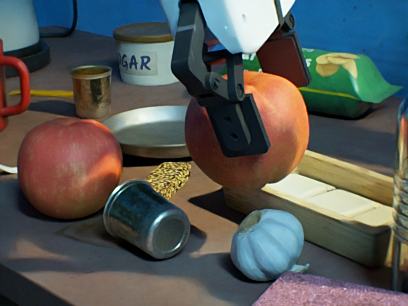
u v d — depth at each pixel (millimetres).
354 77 929
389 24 1028
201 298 593
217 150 592
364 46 1062
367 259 624
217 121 564
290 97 600
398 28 1020
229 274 625
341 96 937
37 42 1236
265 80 605
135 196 652
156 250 637
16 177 825
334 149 870
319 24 1105
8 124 985
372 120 956
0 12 1174
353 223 625
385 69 1046
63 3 1508
